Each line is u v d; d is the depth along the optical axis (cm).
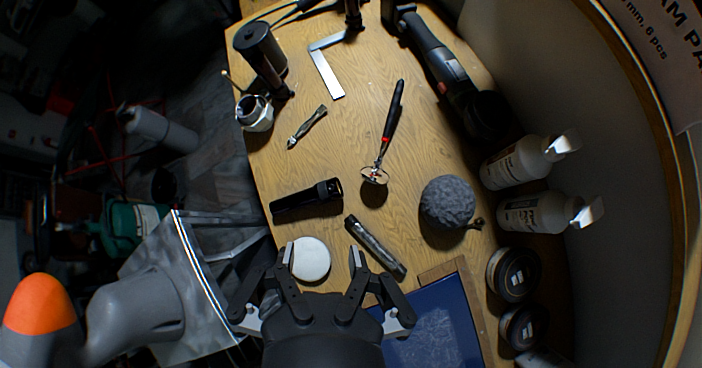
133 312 30.0
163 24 195.7
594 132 19.1
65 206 64.5
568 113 23.3
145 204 106.1
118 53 218.3
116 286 30.6
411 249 37.4
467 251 36.0
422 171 38.7
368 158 40.1
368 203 39.2
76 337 13.5
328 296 15.5
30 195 130.7
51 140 124.3
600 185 20.6
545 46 21.1
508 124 28.5
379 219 38.7
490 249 35.4
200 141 150.3
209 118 151.8
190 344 41.9
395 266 35.4
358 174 40.0
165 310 38.2
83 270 149.4
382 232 38.4
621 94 11.6
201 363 125.0
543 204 22.5
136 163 161.6
